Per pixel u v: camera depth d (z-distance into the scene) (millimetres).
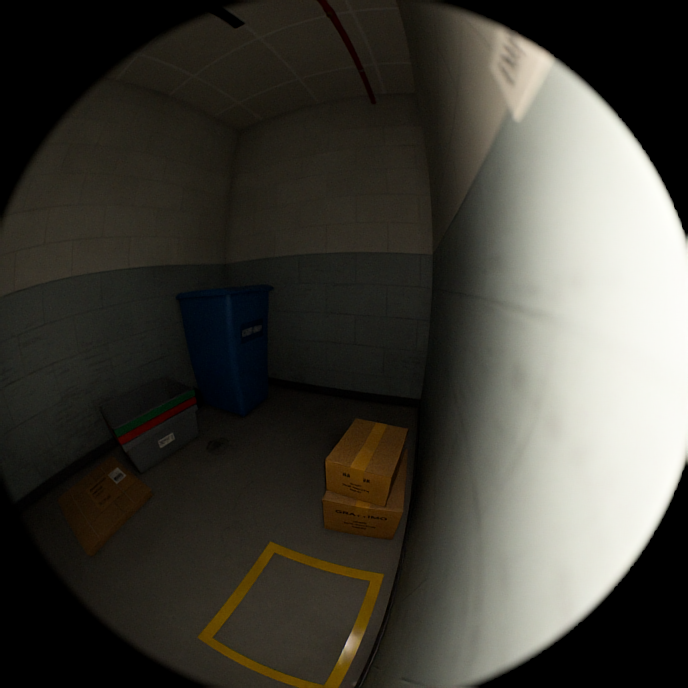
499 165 172
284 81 873
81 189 448
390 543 677
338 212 1526
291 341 1929
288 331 1913
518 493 127
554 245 110
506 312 226
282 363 2017
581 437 73
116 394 1014
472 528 188
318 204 1549
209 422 1455
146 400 1188
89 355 811
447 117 344
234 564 532
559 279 110
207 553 545
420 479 790
